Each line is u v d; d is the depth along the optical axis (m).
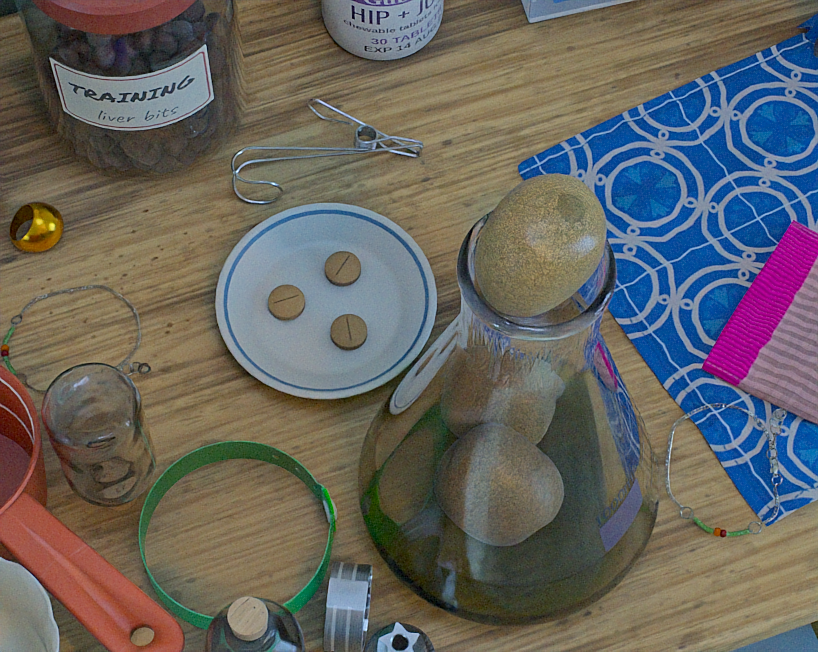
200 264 0.948
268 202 0.962
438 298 0.940
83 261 0.949
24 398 0.845
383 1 0.952
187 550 0.883
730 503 0.894
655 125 0.983
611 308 0.937
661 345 0.929
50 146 0.977
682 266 0.948
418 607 0.872
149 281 0.944
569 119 0.986
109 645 0.797
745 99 0.990
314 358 0.919
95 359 0.925
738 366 0.919
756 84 0.994
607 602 0.873
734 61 1.002
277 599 0.873
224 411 0.914
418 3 0.963
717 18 1.013
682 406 0.915
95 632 0.799
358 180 0.969
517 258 0.666
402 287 0.935
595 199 0.680
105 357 0.926
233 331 0.917
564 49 1.004
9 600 0.831
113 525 0.888
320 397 0.900
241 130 0.982
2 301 0.939
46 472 0.900
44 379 0.921
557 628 0.868
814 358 0.916
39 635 0.835
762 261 0.949
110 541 0.885
